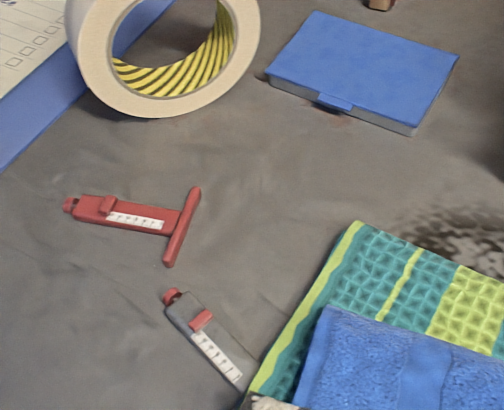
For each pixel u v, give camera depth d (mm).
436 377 263
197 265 340
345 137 395
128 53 451
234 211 362
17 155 391
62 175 382
